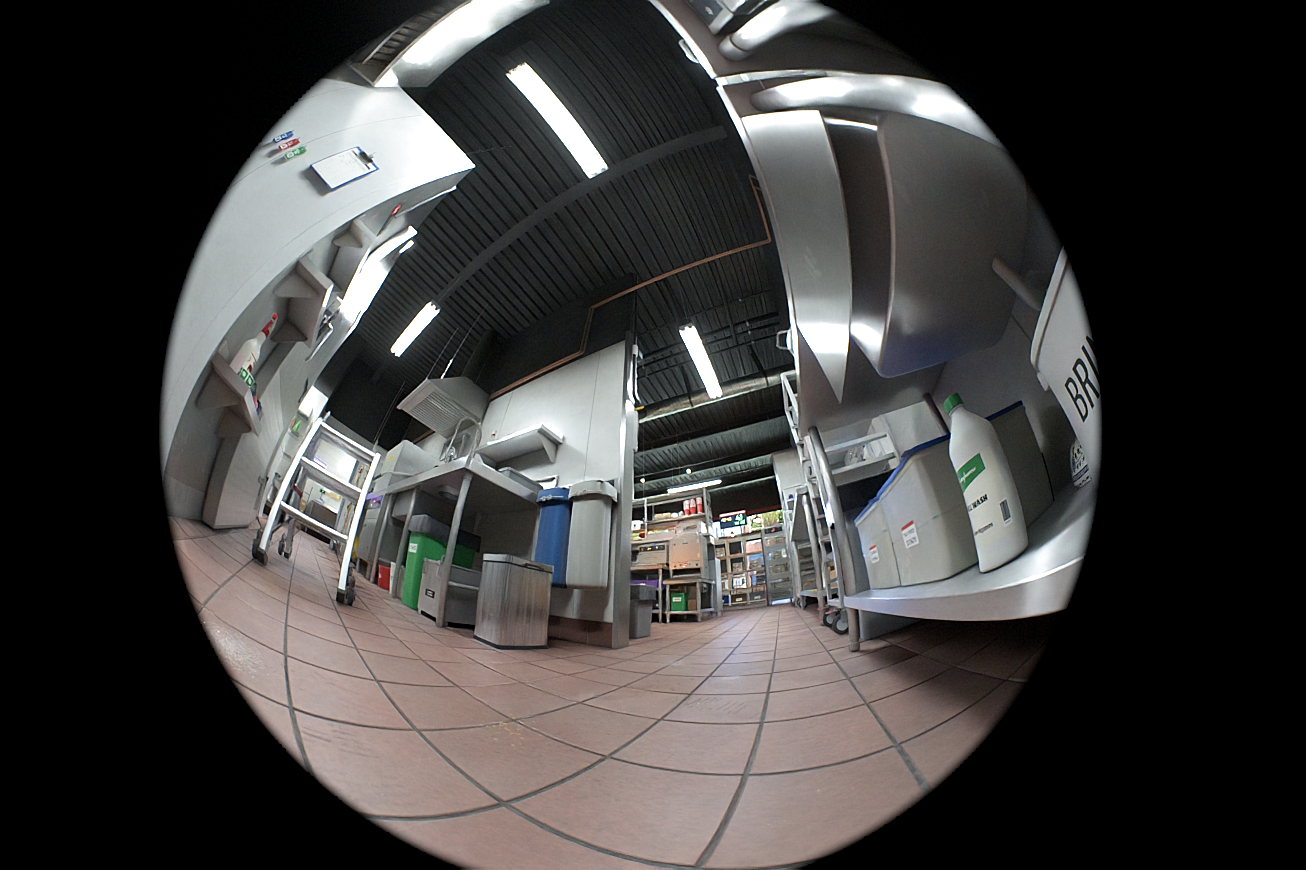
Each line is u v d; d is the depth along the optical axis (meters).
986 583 0.092
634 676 0.710
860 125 0.110
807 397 0.862
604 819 0.083
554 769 0.175
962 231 0.132
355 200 0.478
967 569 0.196
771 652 0.850
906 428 1.075
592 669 0.782
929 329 0.296
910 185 0.130
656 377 5.075
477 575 1.309
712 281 3.444
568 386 2.626
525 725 0.297
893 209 0.170
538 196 2.476
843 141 0.159
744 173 1.975
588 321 3.110
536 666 0.724
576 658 0.931
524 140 1.847
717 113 1.443
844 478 1.265
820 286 0.378
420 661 0.449
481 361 3.772
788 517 3.234
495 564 1.115
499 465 2.537
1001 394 0.333
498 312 3.893
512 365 3.593
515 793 0.105
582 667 0.792
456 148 0.952
